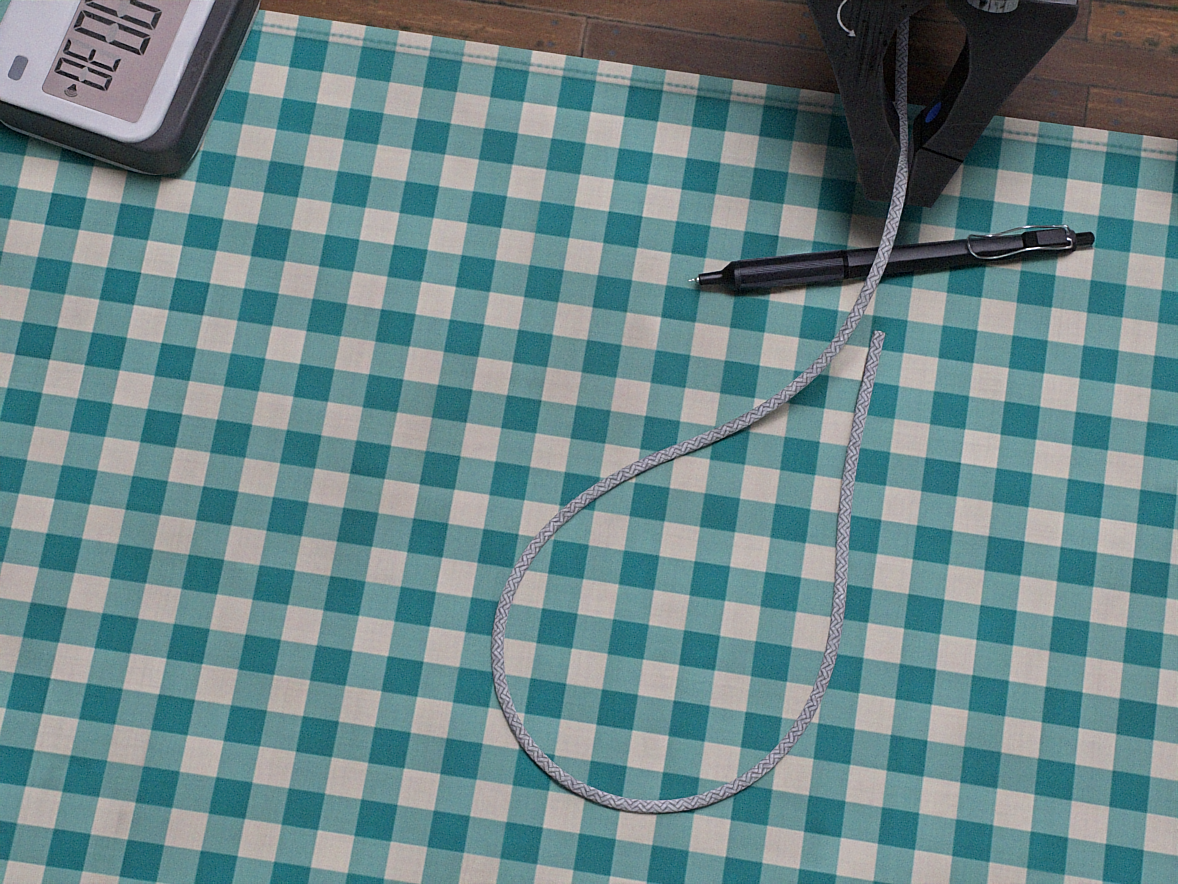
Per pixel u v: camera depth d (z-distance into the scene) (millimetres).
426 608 839
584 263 873
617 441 855
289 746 827
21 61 861
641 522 847
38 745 827
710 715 829
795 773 824
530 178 882
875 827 819
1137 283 871
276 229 877
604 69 893
